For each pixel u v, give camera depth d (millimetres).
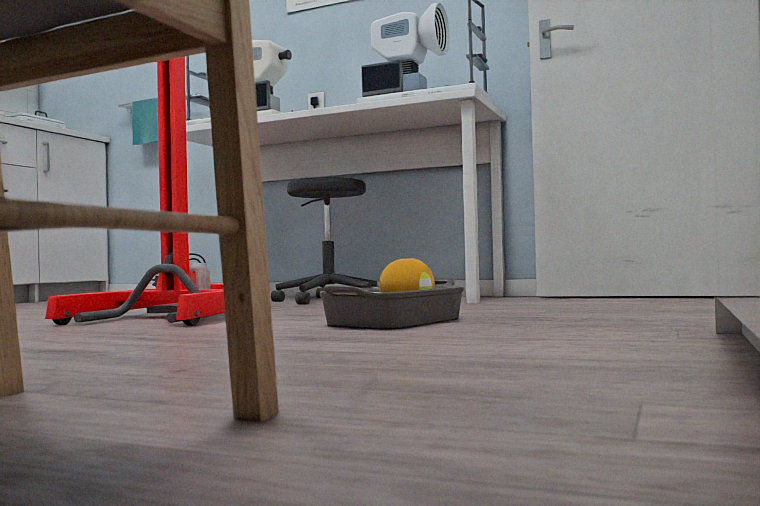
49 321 2066
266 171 3241
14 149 3163
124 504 454
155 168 3580
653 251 2447
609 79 2506
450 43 2924
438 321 1722
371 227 3079
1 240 850
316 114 2620
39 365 1122
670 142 2421
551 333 1414
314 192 2732
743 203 575
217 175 681
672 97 2416
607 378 878
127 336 1565
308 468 527
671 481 472
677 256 2414
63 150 3426
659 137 2436
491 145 2792
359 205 3103
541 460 531
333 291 1617
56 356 1233
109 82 3708
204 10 631
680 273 2410
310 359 1124
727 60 676
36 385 928
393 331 1537
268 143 3200
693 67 2387
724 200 771
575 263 2563
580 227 2554
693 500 434
